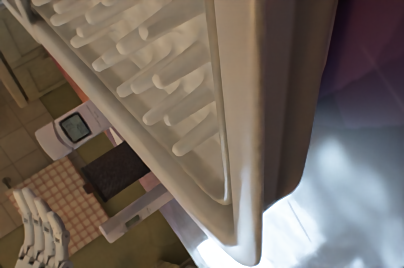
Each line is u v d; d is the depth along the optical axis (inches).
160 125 10.90
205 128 9.08
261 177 5.66
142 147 11.42
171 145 10.56
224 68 4.56
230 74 4.50
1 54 75.34
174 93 9.66
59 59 13.81
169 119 8.07
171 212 33.58
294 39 5.25
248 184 5.91
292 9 4.86
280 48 5.20
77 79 13.22
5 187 95.67
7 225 94.13
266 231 16.59
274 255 17.49
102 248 96.61
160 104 9.58
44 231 20.88
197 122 10.80
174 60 7.36
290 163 7.75
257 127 4.77
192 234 31.21
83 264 95.27
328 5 5.19
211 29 5.16
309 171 10.93
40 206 20.10
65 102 102.13
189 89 9.62
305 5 4.96
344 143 8.98
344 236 11.41
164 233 99.64
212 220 9.92
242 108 4.69
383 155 8.18
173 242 99.57
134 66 12.09
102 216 94.39
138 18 9.82
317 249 13.42
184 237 35.30
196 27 7.74
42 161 98.15
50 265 20.78
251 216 6.64
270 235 16.46
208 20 5.08
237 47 4.04
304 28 5.23
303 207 12.49
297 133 7.04
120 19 9.98
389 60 6.76
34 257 21.65
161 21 6.44
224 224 9.62
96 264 95.71
